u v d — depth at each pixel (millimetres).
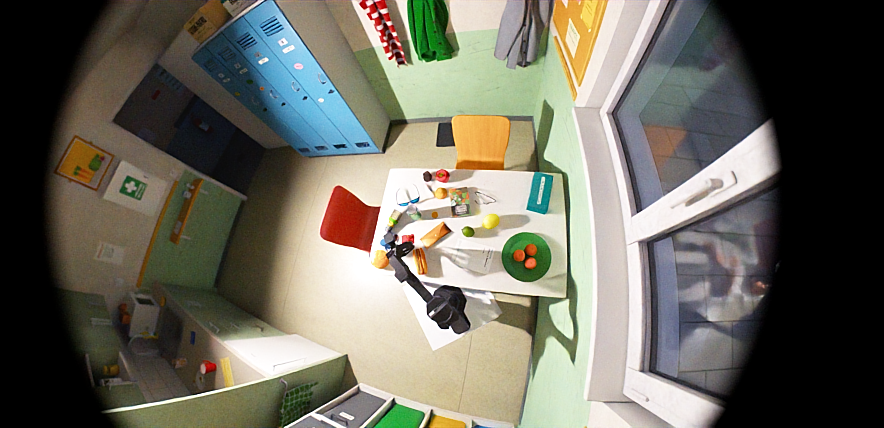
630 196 631
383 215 1404
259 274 2474
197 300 1900
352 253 2204
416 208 1235
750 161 188
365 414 1268
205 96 2217
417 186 1412
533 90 1816
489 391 1415
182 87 2879
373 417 1207
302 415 1174
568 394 705
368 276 2064
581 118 847
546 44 1376
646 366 406
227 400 765
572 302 901
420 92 2151
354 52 1788
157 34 1452
